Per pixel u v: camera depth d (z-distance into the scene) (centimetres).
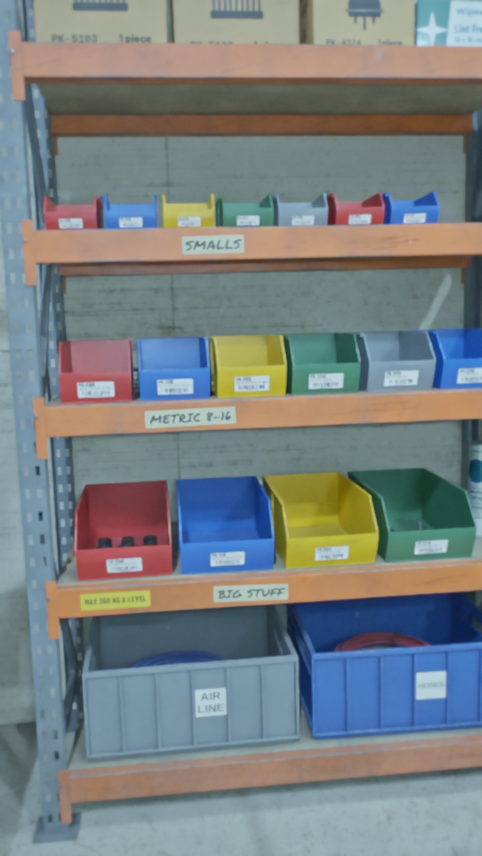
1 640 213.4
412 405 164.6
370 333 187.6
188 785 171.4
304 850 162.8
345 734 179.5
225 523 202.3
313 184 205.0
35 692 164.6
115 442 209.0
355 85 174.4
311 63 152.5
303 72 152.5
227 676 174.2
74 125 192.2
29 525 159.5
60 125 191.9
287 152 203.1
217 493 201.0
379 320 212.1
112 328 204.7
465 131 202.8
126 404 158.1
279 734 178.7
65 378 157.6
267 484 191.7
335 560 171.9
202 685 174.6
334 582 168.3
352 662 178.0
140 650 211.4
